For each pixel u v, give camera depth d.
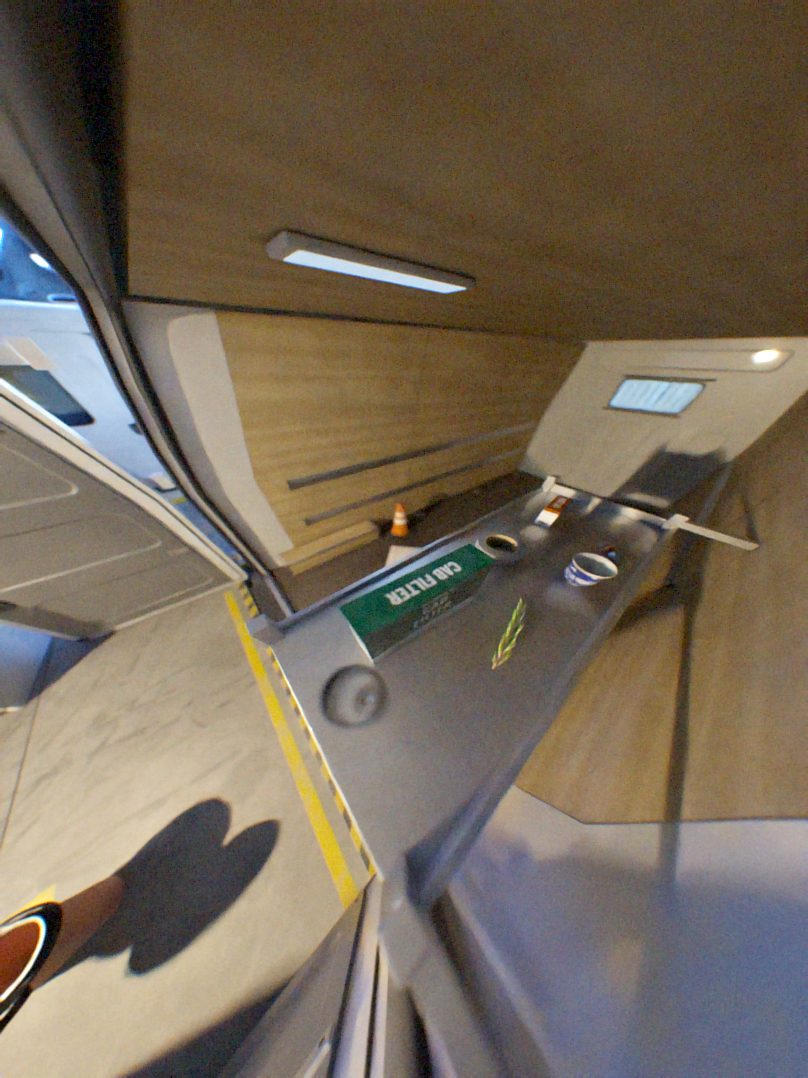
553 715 0.312
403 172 0.210
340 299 0.709
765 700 0.285
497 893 0.390
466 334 1.467
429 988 0.169
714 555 0.782
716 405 2.025
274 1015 0.574
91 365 1.926
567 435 2.950
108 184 0.460
